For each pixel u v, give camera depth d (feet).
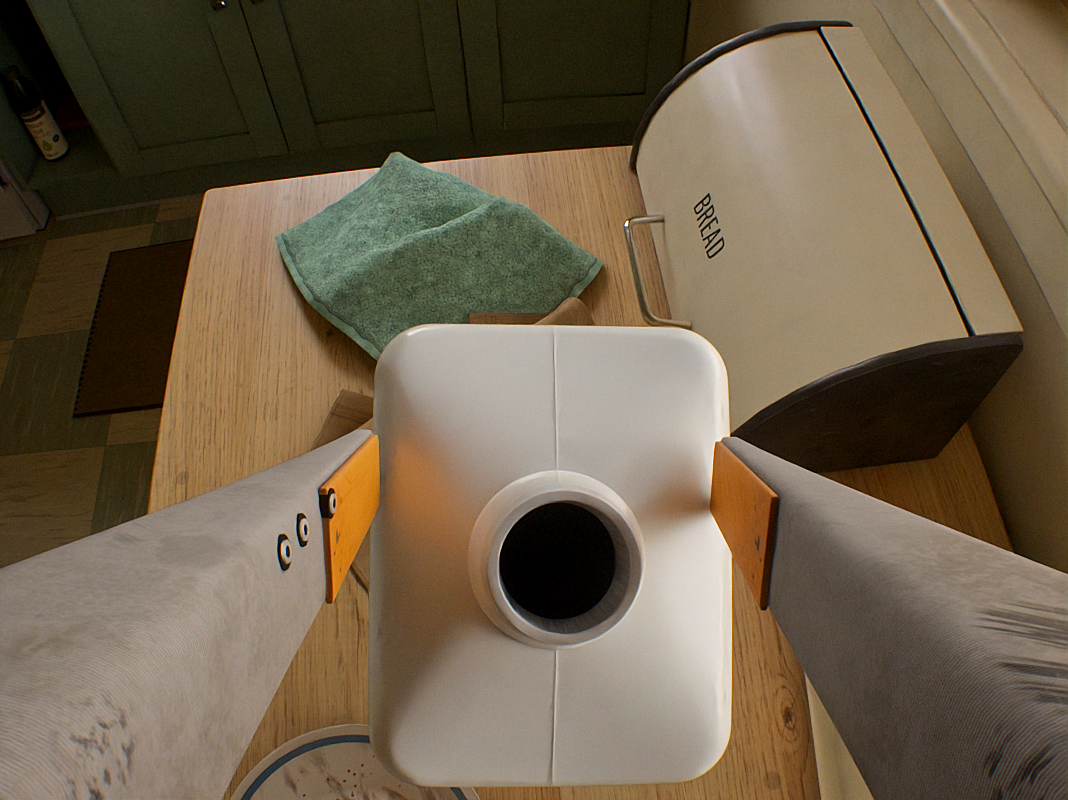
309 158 5.853
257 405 2.185
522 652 0.464
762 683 1.768
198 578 0.246
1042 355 1.848
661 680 0.474
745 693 1.758
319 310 2.246
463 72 5.111
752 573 0.393
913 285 1.683
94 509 4.650
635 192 2.573
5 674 0.170
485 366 0.513
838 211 1.831
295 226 2.533
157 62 4.725
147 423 4.965
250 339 2.303
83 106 4.947
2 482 4.752
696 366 0.519
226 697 0.243
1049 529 1.863
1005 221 1.878
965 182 2.112
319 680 1.793
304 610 0.336
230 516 0.306
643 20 4.911
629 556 0.408
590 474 0.481
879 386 1.669
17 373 5.202
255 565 0.278
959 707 0.194
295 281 2.345
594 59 5.148
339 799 1.638
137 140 5.238
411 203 2.329
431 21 4.747
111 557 0.254
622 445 0.491
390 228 2.300
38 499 4.687
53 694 0.166
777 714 1.730
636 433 0.495
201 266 2.459
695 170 2.171
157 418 4.983
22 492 4.713
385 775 1.648
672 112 2.322
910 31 2.190
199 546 0.271
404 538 0.488
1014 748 0.167
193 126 5.218
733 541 0.435
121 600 0.220
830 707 0.287
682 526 0.490
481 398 0.501
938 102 2.110
